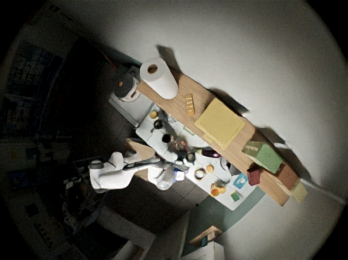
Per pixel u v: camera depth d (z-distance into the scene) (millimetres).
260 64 188
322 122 125
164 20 245
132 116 1155
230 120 420
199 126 446
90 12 322
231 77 327
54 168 2481
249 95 336
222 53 252
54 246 1038
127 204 2095
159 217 1941
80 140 2417
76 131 2464
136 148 1325
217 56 278
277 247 261
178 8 175
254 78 246
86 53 1642
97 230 2385
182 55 407
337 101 61
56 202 2317
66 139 2527
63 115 2036
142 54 703
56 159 2085
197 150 1013
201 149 966
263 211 589
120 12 275
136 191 2043
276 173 351
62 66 1395
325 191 192
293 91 163
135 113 1147
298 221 270
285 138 341
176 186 1879
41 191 2058
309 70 91
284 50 110
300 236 188
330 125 102
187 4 151
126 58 1201
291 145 332
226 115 424
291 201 417
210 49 269
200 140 1008
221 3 111
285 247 217
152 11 221
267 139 492
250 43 159
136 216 2051
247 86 303
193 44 294
